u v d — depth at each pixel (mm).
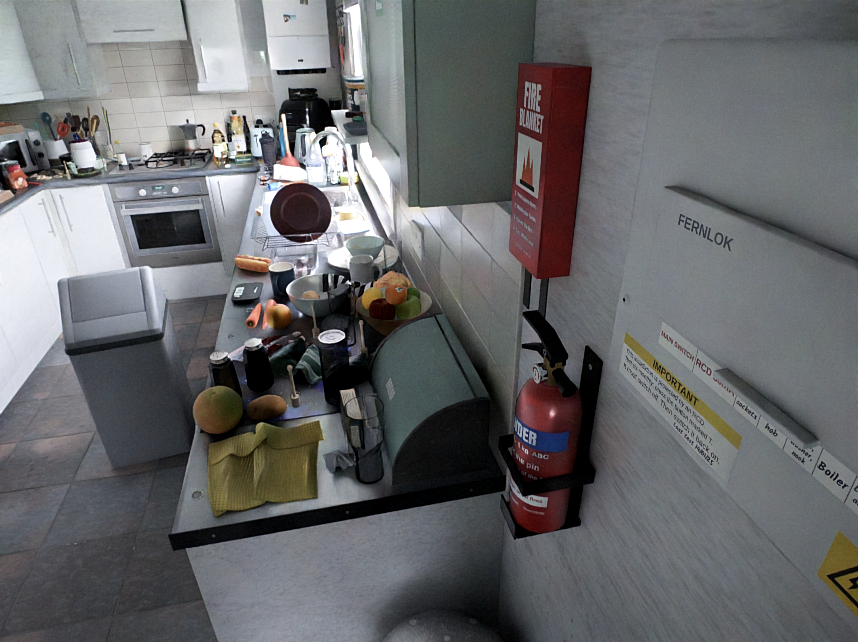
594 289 649
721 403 304
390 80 853
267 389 1319
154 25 3317
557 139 622
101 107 3727
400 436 1034
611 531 677
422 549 1112
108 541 2036
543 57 707
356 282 1819
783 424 243
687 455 509
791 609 404
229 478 1054
